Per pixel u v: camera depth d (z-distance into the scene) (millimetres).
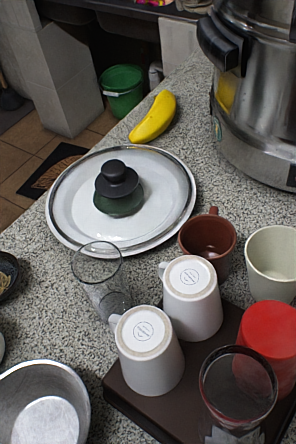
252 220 707
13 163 2118
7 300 667
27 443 526
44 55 1820
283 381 429
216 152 826
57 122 2150
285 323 407
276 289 535
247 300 614
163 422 476
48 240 736
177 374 487
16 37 1841
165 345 434
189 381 501
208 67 1021
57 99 1998
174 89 981
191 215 731
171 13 1326
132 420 526
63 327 624
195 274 485
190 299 464
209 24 641
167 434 469
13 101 2395
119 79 2233
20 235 752
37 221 769
